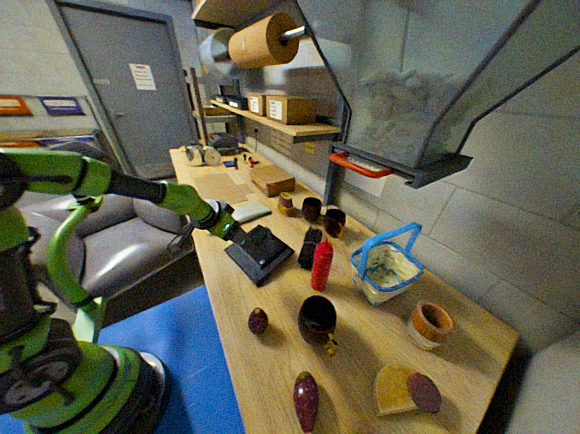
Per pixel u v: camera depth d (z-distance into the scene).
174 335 0.522
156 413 0.374
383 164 0.314
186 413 0.401
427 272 0.676
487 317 0.548
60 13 1.930
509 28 0.157
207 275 0.619
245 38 0.808
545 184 0.423
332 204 1.041
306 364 0.433
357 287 0.610
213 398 0.422
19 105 2.008
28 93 2.041
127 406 0.325
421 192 0.649
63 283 0.378
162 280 1.576
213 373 0.458
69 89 2.176
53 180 0.190
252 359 0.436
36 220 1.091
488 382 0.423
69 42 2.023
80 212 0.455
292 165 1.328
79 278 1.052
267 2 1.016
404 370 0.413
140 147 2.862
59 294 0.938
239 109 1.167
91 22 2.104
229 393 0.430
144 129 2.787
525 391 0.437
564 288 0.438
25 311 0.220
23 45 1.892
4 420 0.380
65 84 2.144
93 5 1.995
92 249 1.206
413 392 0.372
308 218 0.859
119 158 2.709
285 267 0.662
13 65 1.914
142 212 1.398
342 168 0.932
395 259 0.626
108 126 2.488
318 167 1.089
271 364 0.430
